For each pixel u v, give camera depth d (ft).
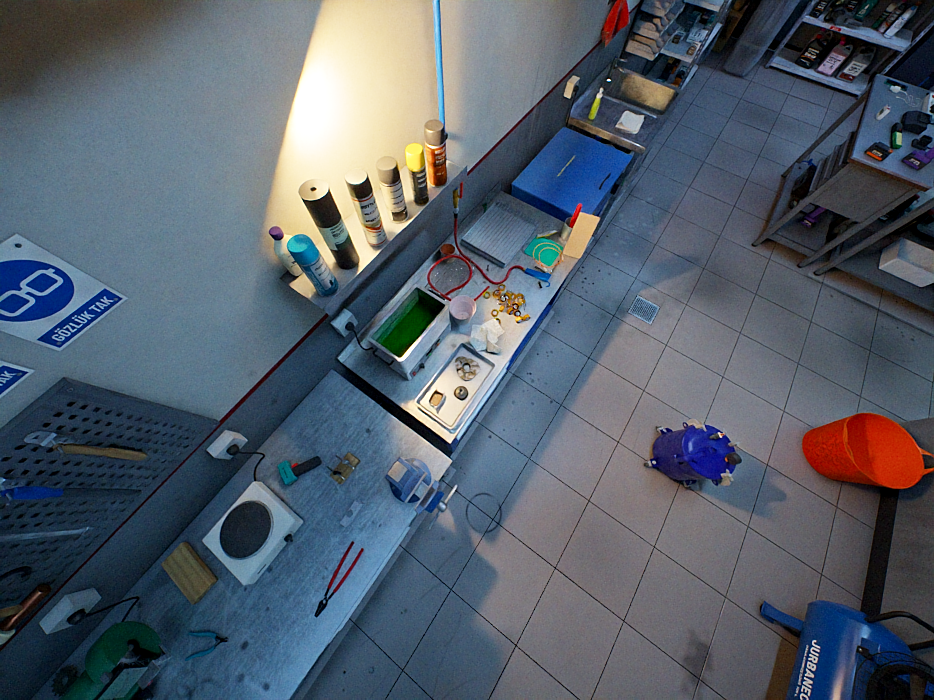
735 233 9.967
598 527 6.782
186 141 2.082
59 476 2.471
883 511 6.811
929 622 5.316
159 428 2.991
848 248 9.059
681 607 6.238
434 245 5.713
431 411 4.852
